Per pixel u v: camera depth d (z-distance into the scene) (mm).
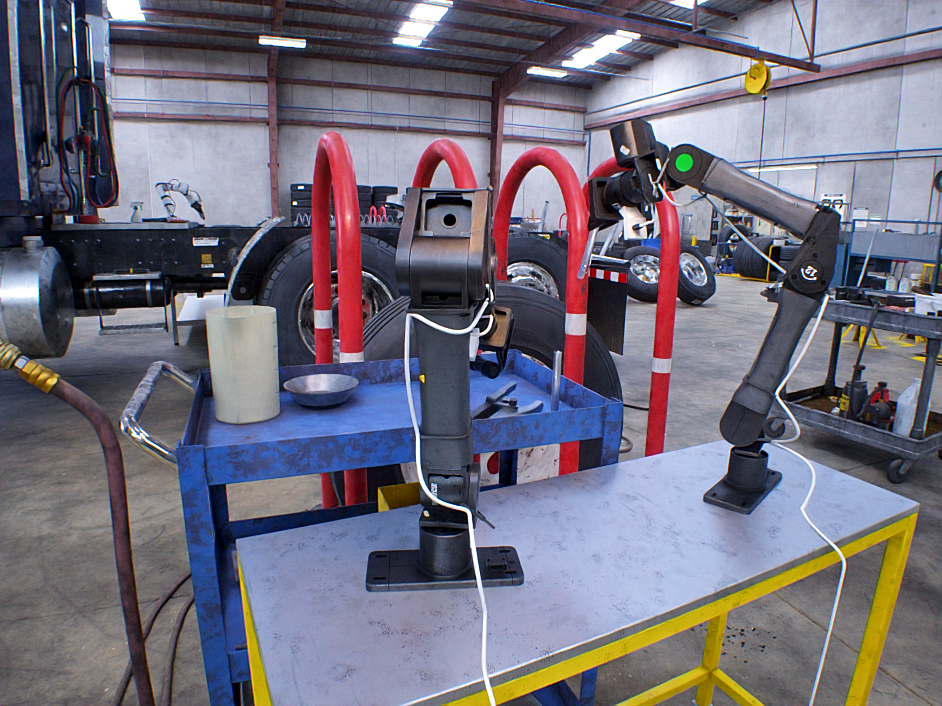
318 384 1258
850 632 1744
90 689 1454
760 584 741
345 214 1372
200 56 20999
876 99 14186
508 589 697
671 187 942
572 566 747
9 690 1420
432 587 692
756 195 861
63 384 626
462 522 699
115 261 3747
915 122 13312
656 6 17862
